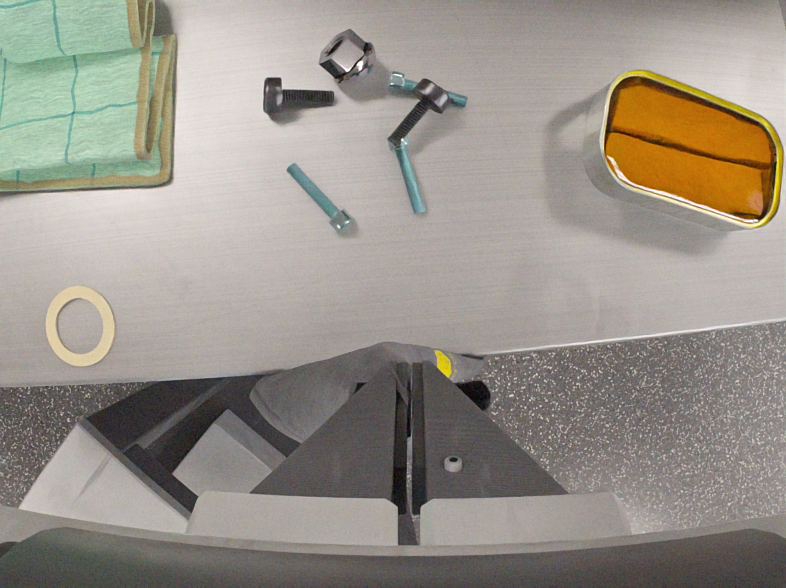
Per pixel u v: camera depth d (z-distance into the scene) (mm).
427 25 284
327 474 88
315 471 89
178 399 588
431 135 285
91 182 274
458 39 284
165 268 281
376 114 284
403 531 753
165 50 271
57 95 265
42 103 264
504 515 74
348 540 71
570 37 287
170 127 276
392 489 90
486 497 82
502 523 72
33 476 1162
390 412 105
